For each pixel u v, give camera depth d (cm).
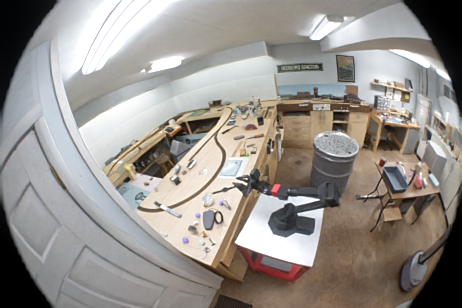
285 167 265.9
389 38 25.0
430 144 64.5
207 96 373.7
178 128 319.6
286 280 99.9
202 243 73.3
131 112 289.1
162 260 60.5
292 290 98.4
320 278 97.8
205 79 346.3
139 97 303.7
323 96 246.5
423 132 104.6
